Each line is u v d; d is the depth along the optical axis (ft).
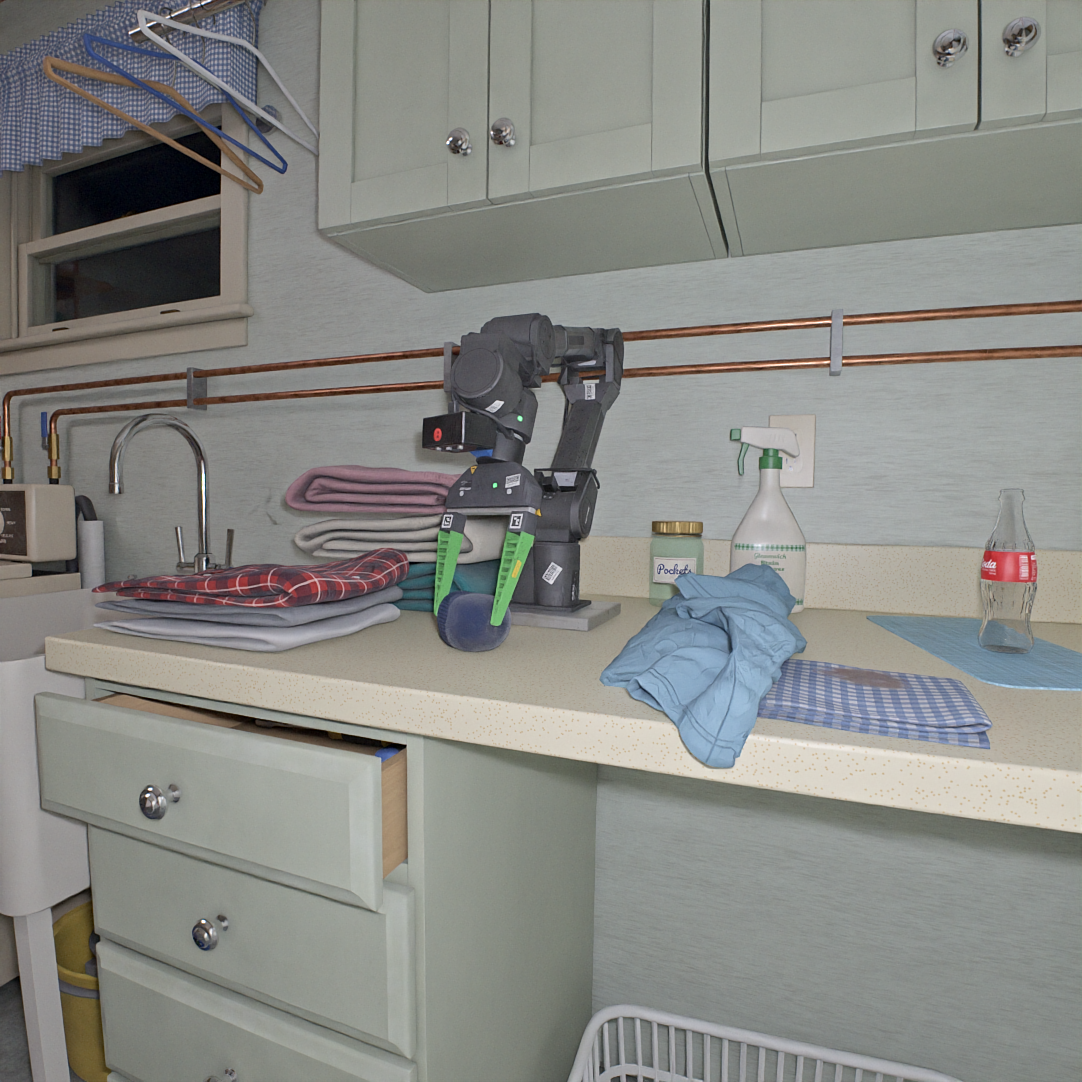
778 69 2.346
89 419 5.250
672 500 3.566
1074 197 2.576
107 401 5.160
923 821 3.191
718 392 3.448
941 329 3.056
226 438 4.710
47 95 4.890
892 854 3.250
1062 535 2.921
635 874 3.753
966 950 3.144
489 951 2.415
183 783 1.988
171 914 2.285
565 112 2.647
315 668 1.965
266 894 2.108
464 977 2.226
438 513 2.967
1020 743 1.381
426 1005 1.986
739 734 1.420
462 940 2.204
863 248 3.158
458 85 2.787
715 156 2.420
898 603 3.071
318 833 1.802
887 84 2.198
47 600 4.253
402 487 3.026
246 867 1.932
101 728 2.120
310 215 4.342
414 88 2.895
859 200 2.689
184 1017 2.296
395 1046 1.969
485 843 2.355
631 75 2.542
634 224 2.988
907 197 2.646
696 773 1.492
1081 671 1.969
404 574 2.710
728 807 3.540
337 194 3.041
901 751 1.343
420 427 4.115
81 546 4.999
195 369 4.649
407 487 3.018
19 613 4.086
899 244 3.100
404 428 4.157
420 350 3.942
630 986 3.800
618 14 2.546
